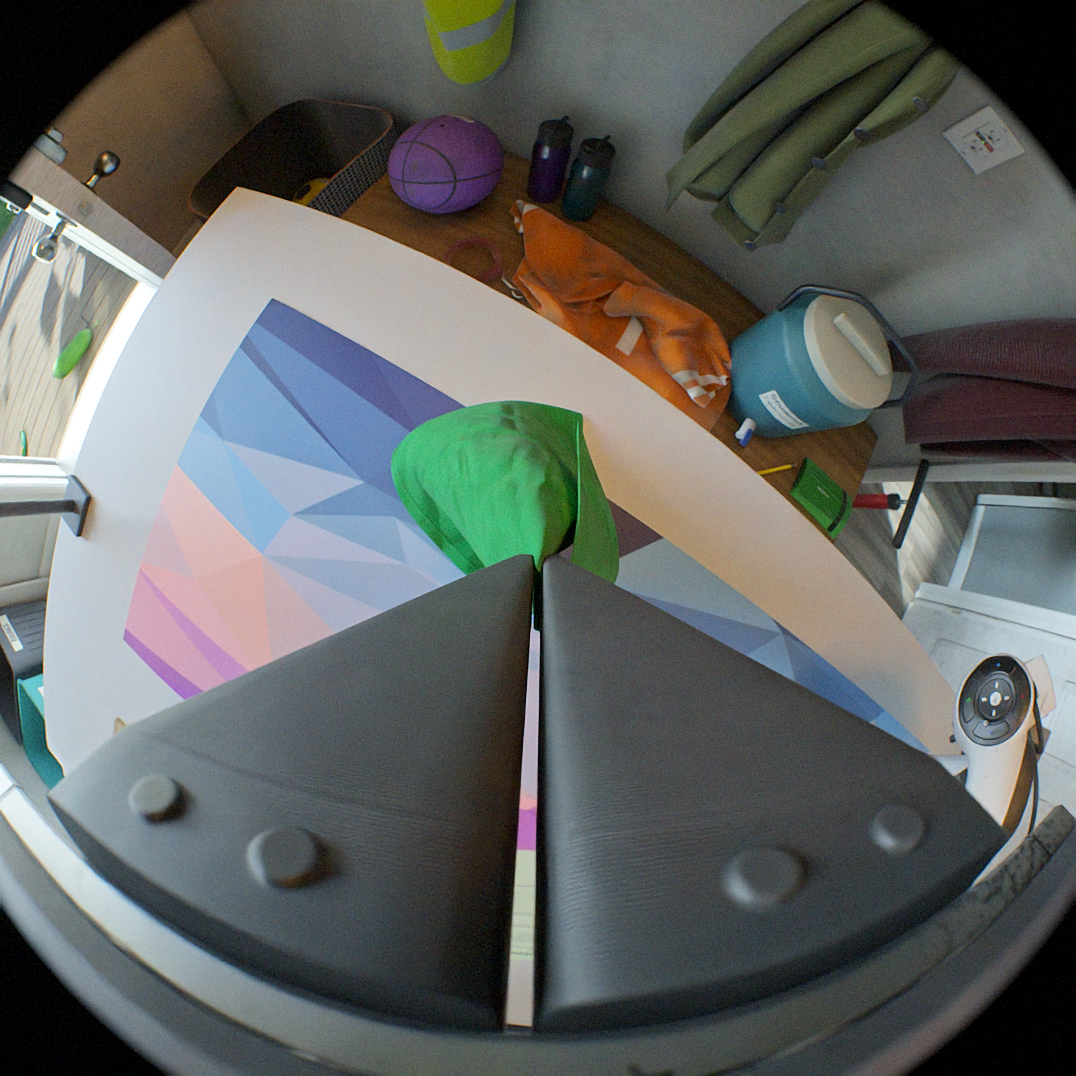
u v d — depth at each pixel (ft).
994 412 1.144
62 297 2.869
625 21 0.810
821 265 1.775
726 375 2.302
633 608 0.223
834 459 2.677
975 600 3.531
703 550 1.333
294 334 1.137
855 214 1.269
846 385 1.621
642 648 0.169
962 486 4.652
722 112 1.083
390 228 2.235
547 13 0.873
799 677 1.418
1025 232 0.452
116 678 1.152
